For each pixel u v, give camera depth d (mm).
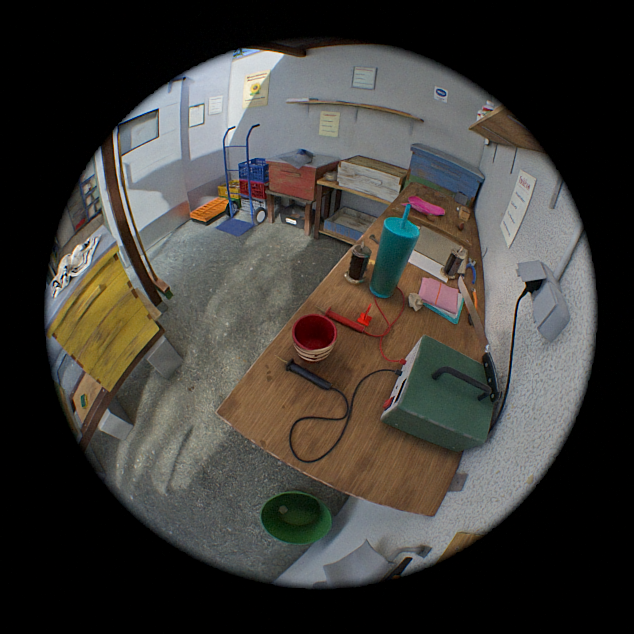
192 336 1445
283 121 1804
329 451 359
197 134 1768
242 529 704
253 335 1500
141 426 972
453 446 332
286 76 1290
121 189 1281
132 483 663
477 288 679
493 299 581
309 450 361
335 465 346
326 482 324
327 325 459
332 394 434
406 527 305
